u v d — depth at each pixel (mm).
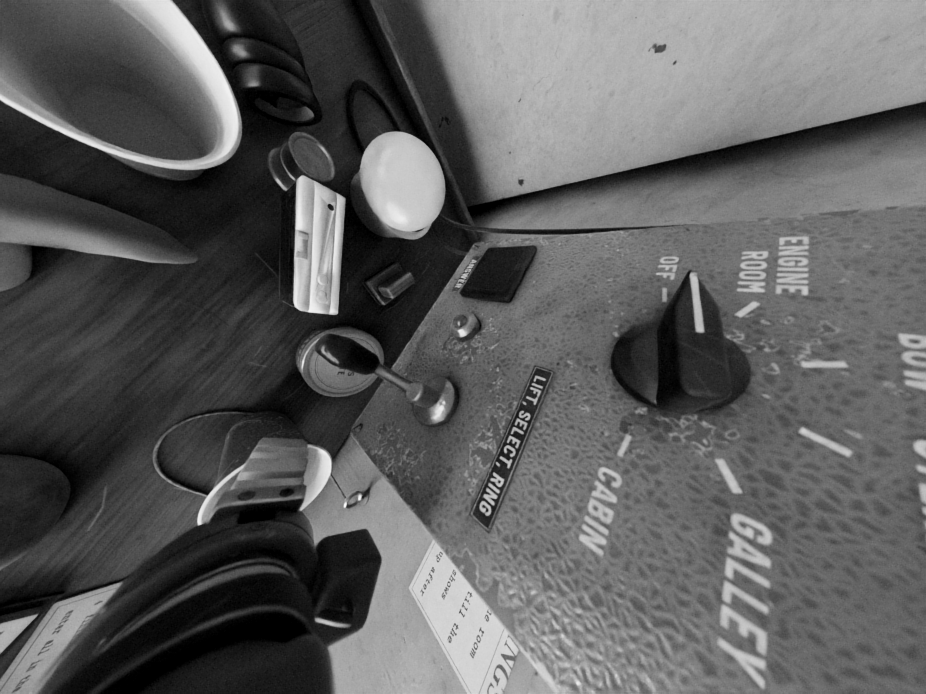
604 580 67
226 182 169
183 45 98
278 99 160
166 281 159
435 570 186
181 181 154
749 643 52
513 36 247
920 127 190
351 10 201
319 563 75
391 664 168
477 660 148
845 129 219
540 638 67
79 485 153
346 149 225
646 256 119
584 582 69
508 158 362
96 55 111
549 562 75
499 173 391
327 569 71
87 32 102
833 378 67
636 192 309
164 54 105
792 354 74
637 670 57
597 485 79
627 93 243
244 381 209
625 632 61
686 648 56
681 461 73
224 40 136
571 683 61
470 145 373
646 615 61
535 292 143
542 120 299
